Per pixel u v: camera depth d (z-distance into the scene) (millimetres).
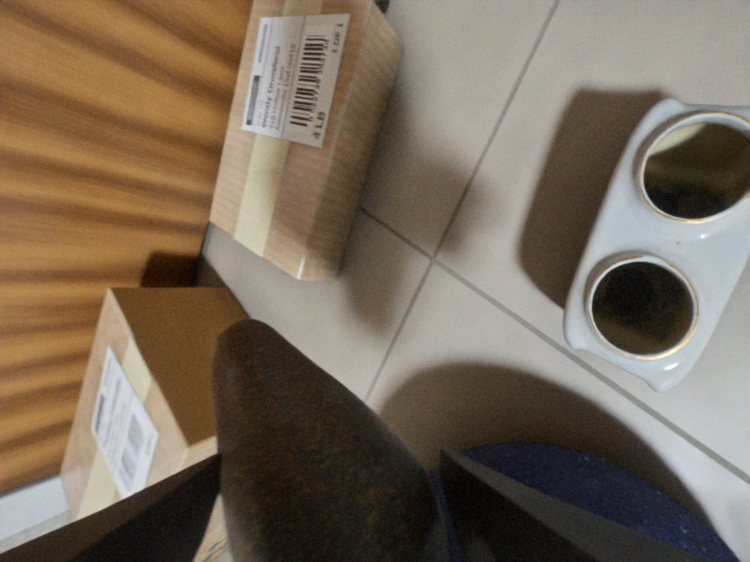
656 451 208
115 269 395
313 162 284
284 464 97
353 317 334
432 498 107
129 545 68
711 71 194
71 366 408
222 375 118
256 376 113
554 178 238
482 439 266
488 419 263
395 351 308
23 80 273
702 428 197
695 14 197
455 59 276
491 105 261
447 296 281
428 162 290
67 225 340
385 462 102
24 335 356
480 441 267
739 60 188
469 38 270
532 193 245
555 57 237
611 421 220
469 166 270
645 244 155
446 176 281
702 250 145
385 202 313
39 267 338
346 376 339
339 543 87
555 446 238
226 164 350
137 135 350
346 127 277
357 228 331
